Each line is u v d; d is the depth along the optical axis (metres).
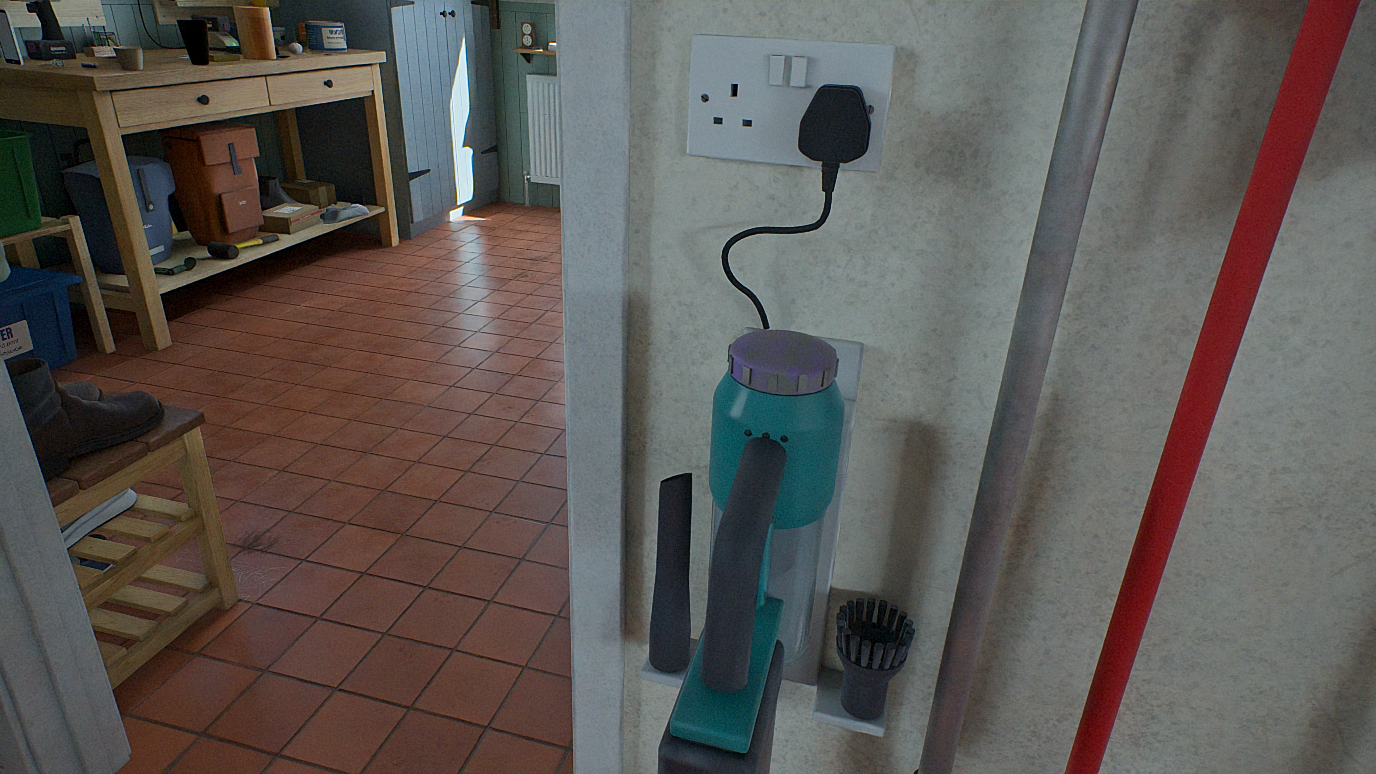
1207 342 0.555
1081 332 0.632
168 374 2.806
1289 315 0.591
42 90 2.672
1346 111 0.537
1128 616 0.640
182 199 3.324
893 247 0.644
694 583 0.826
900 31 0.584
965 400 0.677
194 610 1.710
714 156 0.644
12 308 2.625
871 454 0.719
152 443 1.531
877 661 0.715
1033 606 0.735
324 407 2.635
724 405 0.571
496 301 3.564
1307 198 0.561
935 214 0.626
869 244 0.648
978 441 0.688
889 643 0.712
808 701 0.847
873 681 0.731
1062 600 0.726
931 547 0.739
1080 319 0.629
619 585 0.837
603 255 0.698
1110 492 0.676
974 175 0.608
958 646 0.706
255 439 2.441
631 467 0.791
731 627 0.499
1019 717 0.786
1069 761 0.715
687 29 0.621
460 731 1.524
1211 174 0.569
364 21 3.940
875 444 0.714
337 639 1.723
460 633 1.750
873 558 0.760
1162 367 0.627
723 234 0.676
